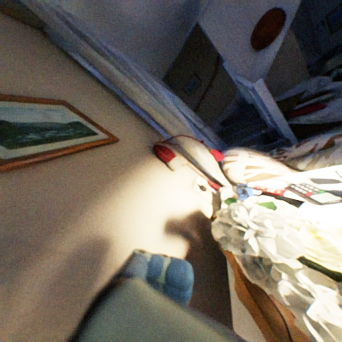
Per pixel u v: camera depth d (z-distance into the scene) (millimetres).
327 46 2490
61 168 241
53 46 481
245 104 1634
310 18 2392
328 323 93
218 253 420
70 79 430
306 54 2759
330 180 319
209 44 1558
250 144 1623
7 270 139
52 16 378
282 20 869
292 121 1417
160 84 1092
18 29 398
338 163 592
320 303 96
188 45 1633
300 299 107
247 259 172
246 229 131
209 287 313
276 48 1016
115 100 569
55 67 413
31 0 329
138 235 267
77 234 199
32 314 134
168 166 542
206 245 401
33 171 208
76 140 290
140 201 324
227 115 2160
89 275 181
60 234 186
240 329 206
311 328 92
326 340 87
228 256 258
